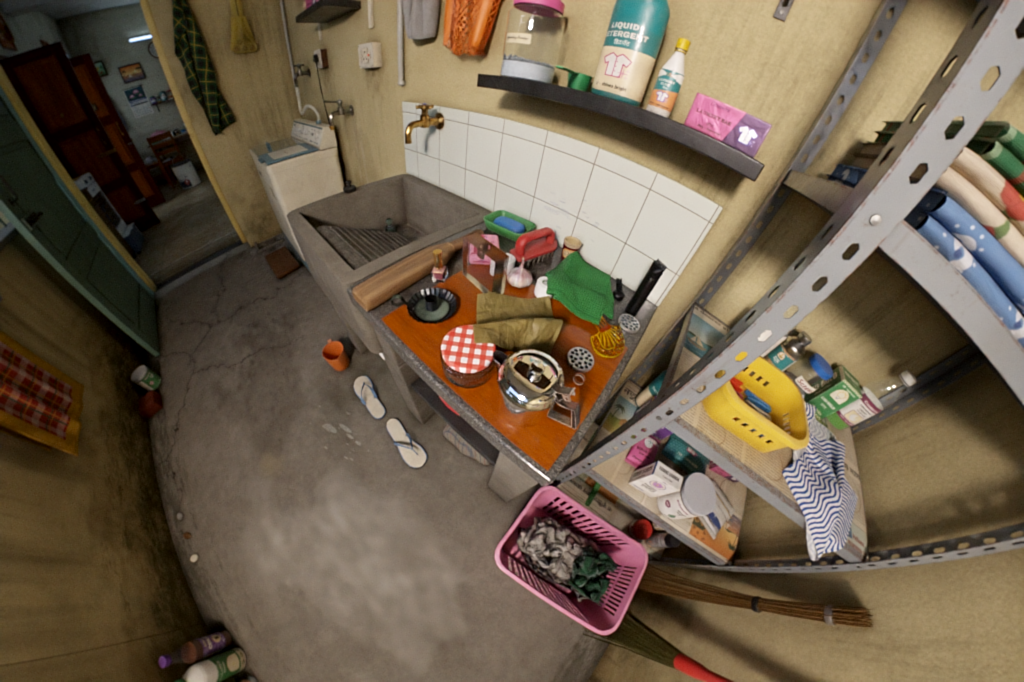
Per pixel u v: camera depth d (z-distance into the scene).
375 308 0.495
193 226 1.737
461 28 0.453
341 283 0.530
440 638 0.606
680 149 0.434
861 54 0.148
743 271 0.483
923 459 0.222
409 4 0.465
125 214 1.301
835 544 0.244
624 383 0.870
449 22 0.471
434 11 0.476
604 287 0.636
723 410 0.352
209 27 0.593
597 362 0.503
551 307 0.579
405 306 0.510
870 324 0.328
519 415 0.359
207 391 0.912
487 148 0.698
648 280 0.531
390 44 0.645
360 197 0.860
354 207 0.865
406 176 0.965
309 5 0.560
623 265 0.662
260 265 1.543
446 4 0.438
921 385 0.271
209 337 1.091
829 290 0.156
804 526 0.281
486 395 0.421
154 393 0.754
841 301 0.358
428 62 0.625
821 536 0.251
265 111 1.182
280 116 1.288
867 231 0.115
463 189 0.857
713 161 0.407
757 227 0.418
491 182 0.768
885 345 0.316
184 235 1.625
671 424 0.377
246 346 1.129
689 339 0.495
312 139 1.156
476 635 0.633
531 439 0.387
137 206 1.387
